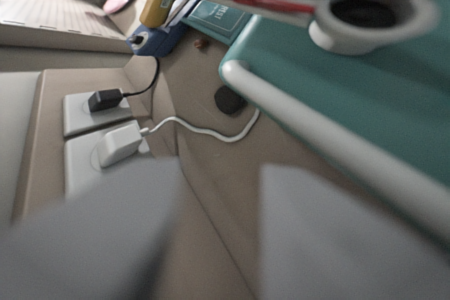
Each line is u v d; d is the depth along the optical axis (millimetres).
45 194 126
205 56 278
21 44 311
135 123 222
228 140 183
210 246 136
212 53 275
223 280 121
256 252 131
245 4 80
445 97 64
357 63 84
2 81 225
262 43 117
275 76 99
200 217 153
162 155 199
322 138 51
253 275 125
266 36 119
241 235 140
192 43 312
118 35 486
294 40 107
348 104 76
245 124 189
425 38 78
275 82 97
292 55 102
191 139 207
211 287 115
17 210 117
